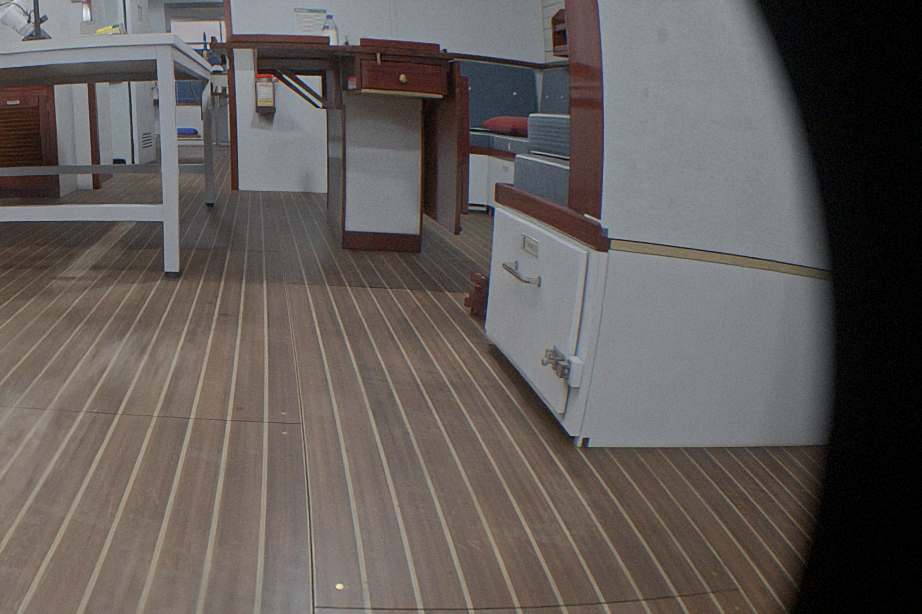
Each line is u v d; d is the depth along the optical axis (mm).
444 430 1094
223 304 1909
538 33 3404
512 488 887
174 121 2065
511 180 2986
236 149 4334
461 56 3598
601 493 821
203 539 885
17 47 2125
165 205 2157
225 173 5543
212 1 8309
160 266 2388
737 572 557
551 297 1040
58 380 1453
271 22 3999
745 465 770
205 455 1103
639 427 910
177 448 1134
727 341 799
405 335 1575
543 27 3376
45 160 4292
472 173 3396
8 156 4363
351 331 1629
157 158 7352
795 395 749
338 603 727
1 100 4250
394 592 726
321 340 1581
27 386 1432
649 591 597
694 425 863
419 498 907
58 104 4246
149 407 1296
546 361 996
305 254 2484
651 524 716
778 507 635
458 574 732
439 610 680
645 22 712
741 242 742
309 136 4163
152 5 8562
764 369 773
